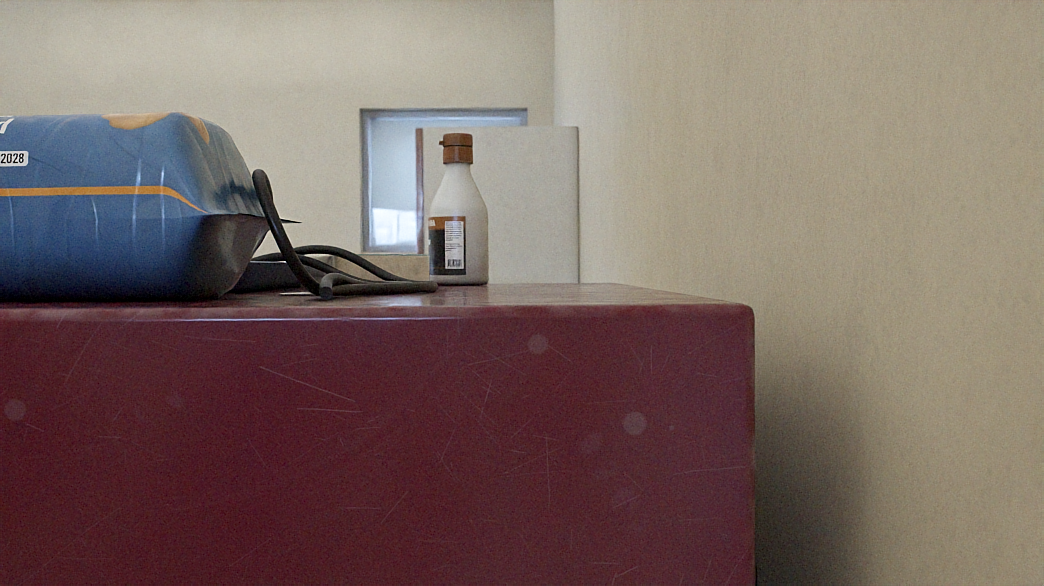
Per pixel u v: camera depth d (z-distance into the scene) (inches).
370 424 17.97
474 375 17.98
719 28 33.08
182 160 20.68
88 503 17.95
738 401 18.04
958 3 15.32
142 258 20.77
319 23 169.00
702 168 36.23
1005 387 13.93
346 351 17.94
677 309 18.04
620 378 18.01
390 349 17.95
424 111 172.65
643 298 21.35
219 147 22.63
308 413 17.96
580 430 18.02
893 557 18.11
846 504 20.67
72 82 168.74
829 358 21.73
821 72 22.16
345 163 169.55
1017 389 13.60
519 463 18.02
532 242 105.68
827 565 21.96
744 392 18.04
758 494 28.18
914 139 17.04
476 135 105.37
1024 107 13.36
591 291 27.58
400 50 169.25
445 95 169.50
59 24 168.50
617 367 18.00
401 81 169.37
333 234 169.79
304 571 18.02
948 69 15.69
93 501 17.95
